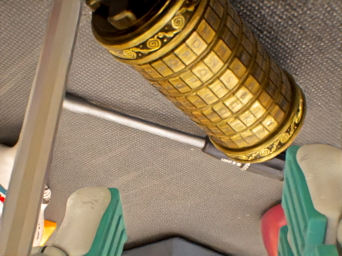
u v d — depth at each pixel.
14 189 0.058
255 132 0.227
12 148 0.341
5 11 0.239
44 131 0.061
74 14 0.069
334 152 0.122
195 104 0.210
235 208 0.409
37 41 0.255
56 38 0.066
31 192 0.058
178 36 0.179
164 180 0.378
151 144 0.332
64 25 0.067
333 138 0.303
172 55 0.186
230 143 0.236
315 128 0.295
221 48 0.193
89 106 0.291
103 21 0.188
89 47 0.254
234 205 0.404
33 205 0.058
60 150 0.354
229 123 0.220
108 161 0.361
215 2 0.186
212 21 0.186
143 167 0.363
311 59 0.244
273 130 0.230
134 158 0.352
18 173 0.059
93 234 0.128
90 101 0.296
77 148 0.349
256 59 0.208
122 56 0.190
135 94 0.285
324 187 0.113
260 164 0.309
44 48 0.066
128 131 0.321
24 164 0.059
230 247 0.492
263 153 0.238
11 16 0.241
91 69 0.269
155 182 0.383
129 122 0.297
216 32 0.190
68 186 0.407
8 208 0.057
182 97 0.208
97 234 0.128
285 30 0.229
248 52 0.203
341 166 0.118
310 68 0.250
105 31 0.186
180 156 0.342
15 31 0.250
